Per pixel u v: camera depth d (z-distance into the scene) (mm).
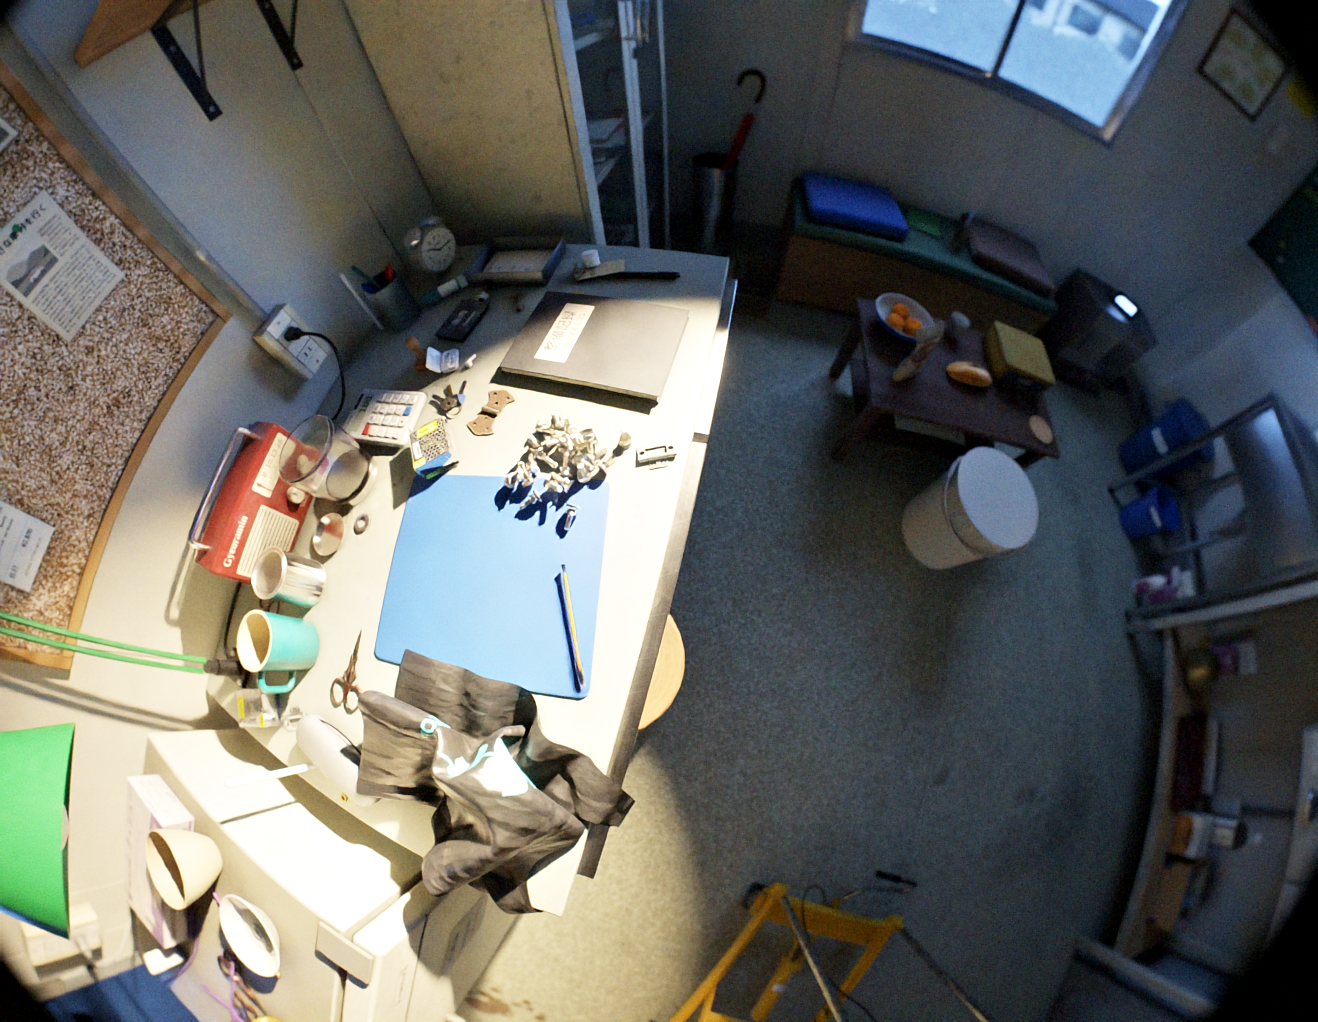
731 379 1417
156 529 343
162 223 249
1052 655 897
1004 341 882
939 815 774
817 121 1104
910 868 719
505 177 649
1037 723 820
